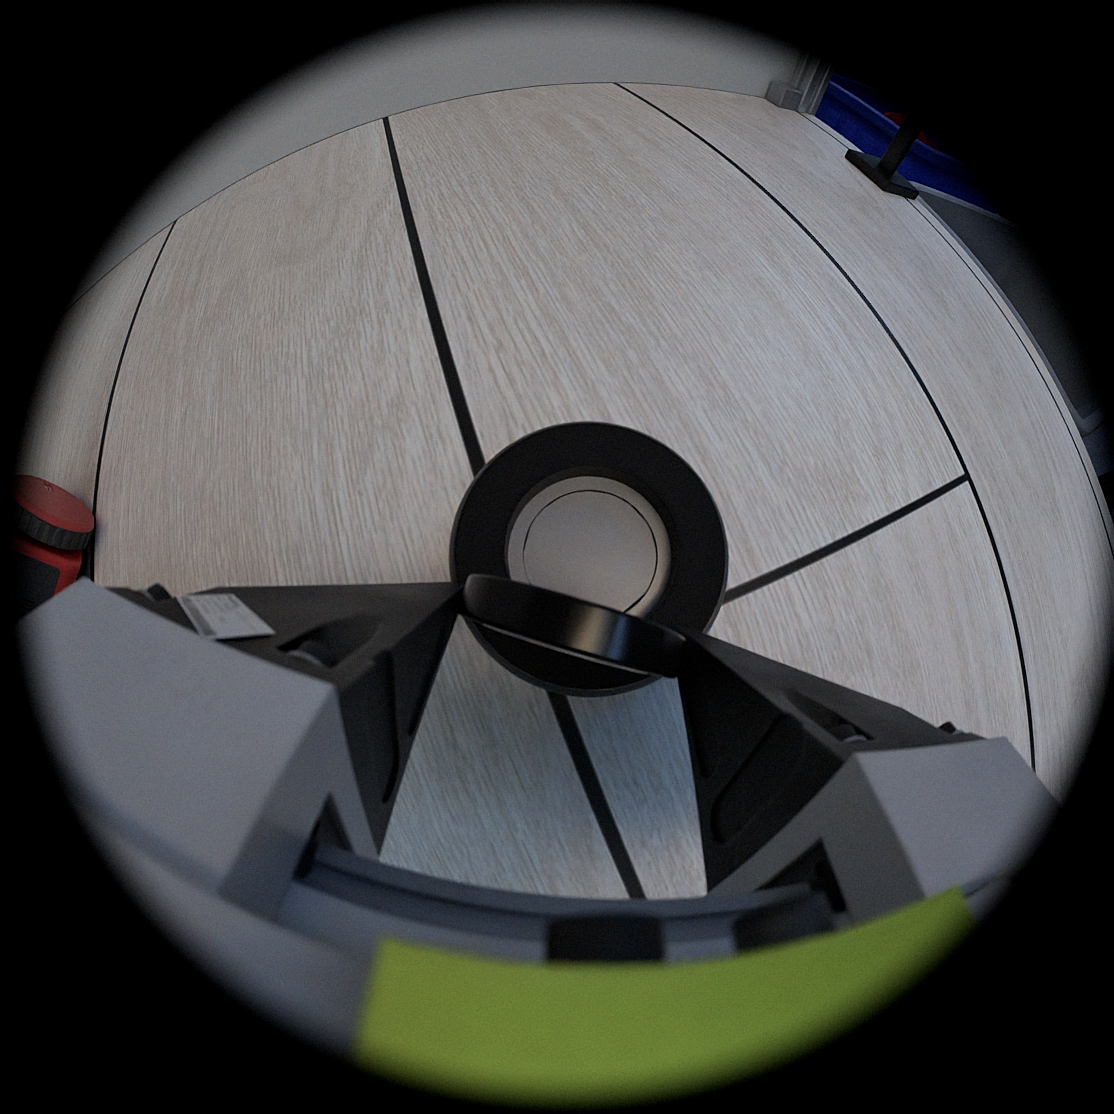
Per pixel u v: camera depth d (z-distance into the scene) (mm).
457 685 121
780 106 238
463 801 113
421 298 151
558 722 119
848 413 145
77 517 110
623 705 120
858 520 135
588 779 115
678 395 143
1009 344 172
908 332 160
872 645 125
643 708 120
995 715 118
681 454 138
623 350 146
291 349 146
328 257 160
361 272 156
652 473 123
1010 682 121
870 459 141
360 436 137
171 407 141
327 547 128
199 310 155
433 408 139
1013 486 143
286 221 171
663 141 192
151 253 178
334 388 141
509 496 120
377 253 159
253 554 127
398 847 108
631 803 114
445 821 111
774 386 145
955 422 149
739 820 52
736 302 155
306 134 189
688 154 189
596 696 112
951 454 144
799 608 127
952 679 122
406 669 55
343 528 130
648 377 144
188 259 169
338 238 163
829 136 229
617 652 65
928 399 150
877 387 149
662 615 114
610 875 108
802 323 154
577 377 143
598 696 112
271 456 135
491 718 119
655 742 118
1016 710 118
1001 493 142
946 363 158
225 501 131
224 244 170
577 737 118
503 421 139
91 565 123
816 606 128
